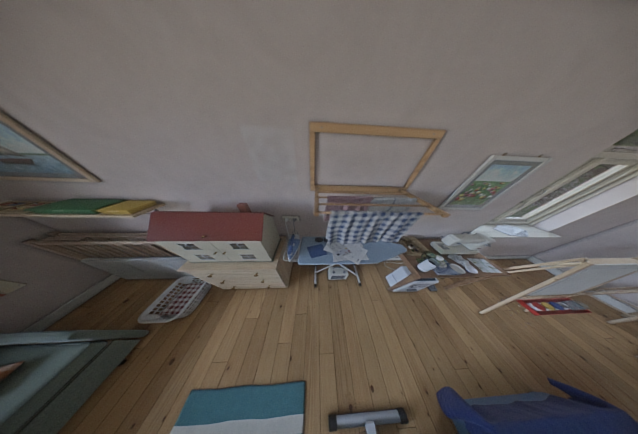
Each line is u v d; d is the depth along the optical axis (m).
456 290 1.520
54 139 0.615
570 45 0.461
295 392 0.845
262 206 0.994
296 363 0.962
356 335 1.119
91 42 0.419
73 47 0.425
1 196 0.839
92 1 0.368
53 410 0.661
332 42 0.437
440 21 0.414
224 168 0.755
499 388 0.902
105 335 0.823
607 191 1.164
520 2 0.395
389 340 1.100
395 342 1.091
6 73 0.460
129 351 0.932
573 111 0.610
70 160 0.682
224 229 0.749
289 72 0.484
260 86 0.508
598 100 0.582
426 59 0.473
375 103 0.560
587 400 0.725
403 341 1.099
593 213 1.227
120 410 0.768
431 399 0.850
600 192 1.187
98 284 1.324
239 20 0.399
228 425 0.740
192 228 0.738
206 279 1.094
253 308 1.264
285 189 0.883
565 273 0.872
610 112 0.618
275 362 0.962
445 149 0.721
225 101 0.537
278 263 1.062
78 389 0.731
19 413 0.584
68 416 0.703
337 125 0.603
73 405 0.717
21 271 0.981
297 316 1.223
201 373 0.902
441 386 0.898
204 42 0.427
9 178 0.731
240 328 1.126
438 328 1.189
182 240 0.727
